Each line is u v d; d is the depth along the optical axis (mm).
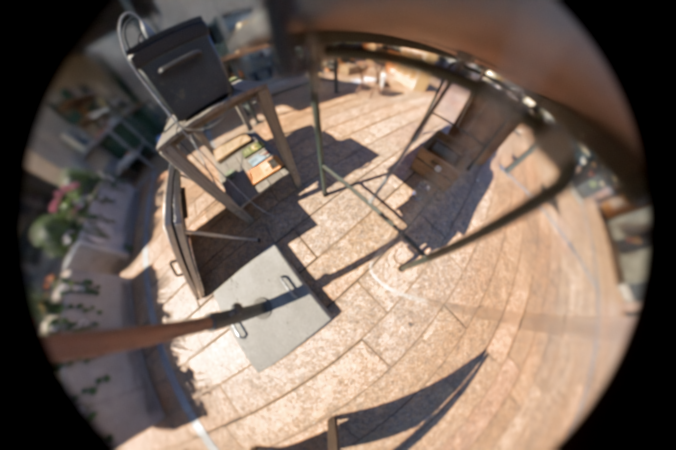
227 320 296
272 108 408
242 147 842
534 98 170
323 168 602
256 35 90
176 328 158
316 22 70
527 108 59
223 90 277
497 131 563
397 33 160
